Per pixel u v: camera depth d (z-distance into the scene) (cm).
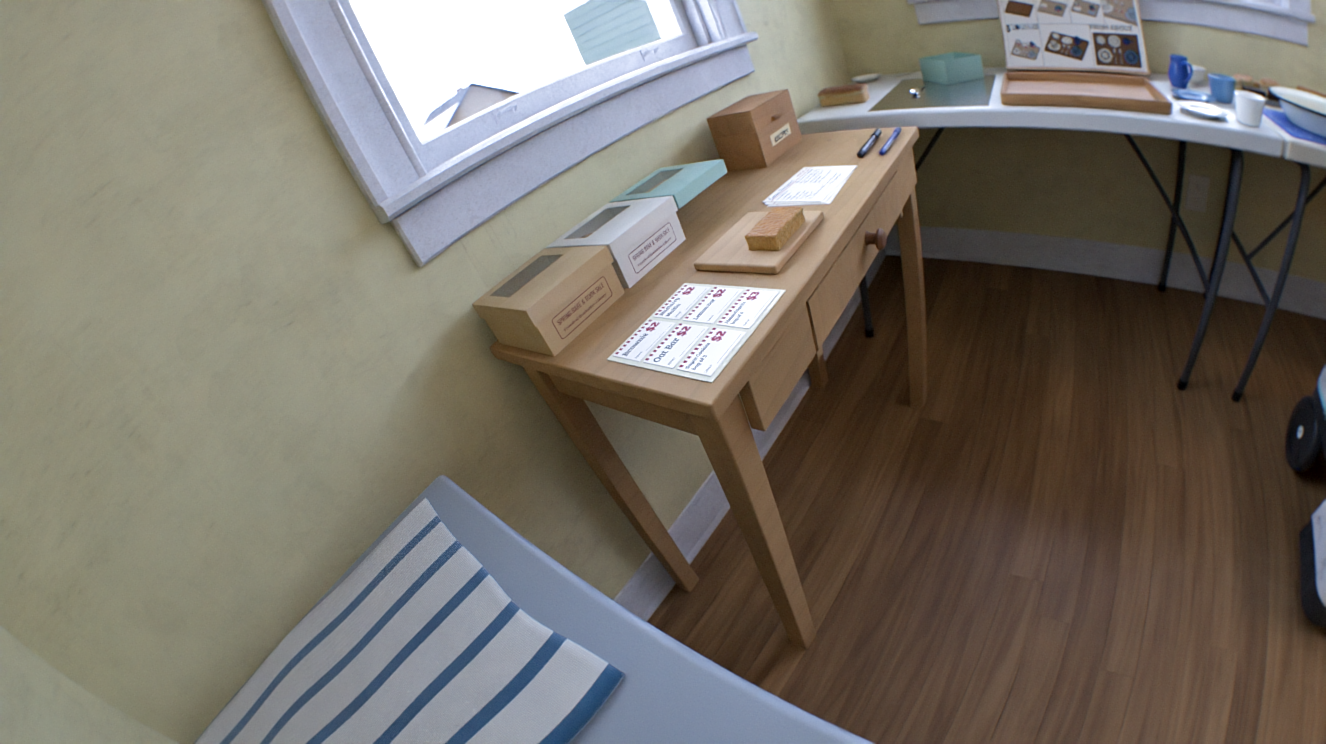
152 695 32.0
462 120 63.9
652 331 53.1
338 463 53.5
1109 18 71.2
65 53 18.1
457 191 58.4
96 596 28.4
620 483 82.7
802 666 83.4
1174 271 104.6
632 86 73.0
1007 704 60.2
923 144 146.0
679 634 98.6
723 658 90.8
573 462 83.4
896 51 128.6
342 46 42.4
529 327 56.0
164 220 33.4
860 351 147.9
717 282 57.0
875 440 119.9
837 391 138.7
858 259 61.9
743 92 101.7
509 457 73.4
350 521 55.3
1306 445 44.2
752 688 23.1
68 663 23.2
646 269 66.0
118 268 30.2
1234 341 81.3
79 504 27.8
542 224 70.8
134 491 33.5
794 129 91.2
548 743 23.0
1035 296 133.9
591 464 80.6
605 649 27.7
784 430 135.0
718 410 41.8
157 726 31.5
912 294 100.9
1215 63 58.8
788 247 55.2
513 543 37.6
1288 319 71.3
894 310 156.8
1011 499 90.7
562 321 57.1
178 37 28.2
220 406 41.5
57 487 25.7
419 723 25.9
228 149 37.0
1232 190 51.2
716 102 95.3
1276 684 27.7
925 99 97.8
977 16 102.7
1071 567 72.5
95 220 27.0
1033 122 75.3
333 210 48.2
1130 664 52.0
